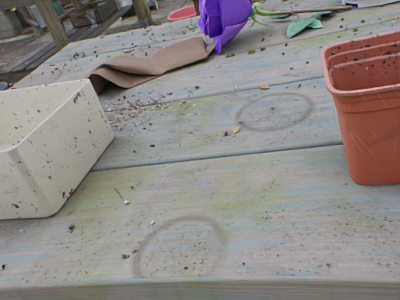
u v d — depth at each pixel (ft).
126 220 0.834
